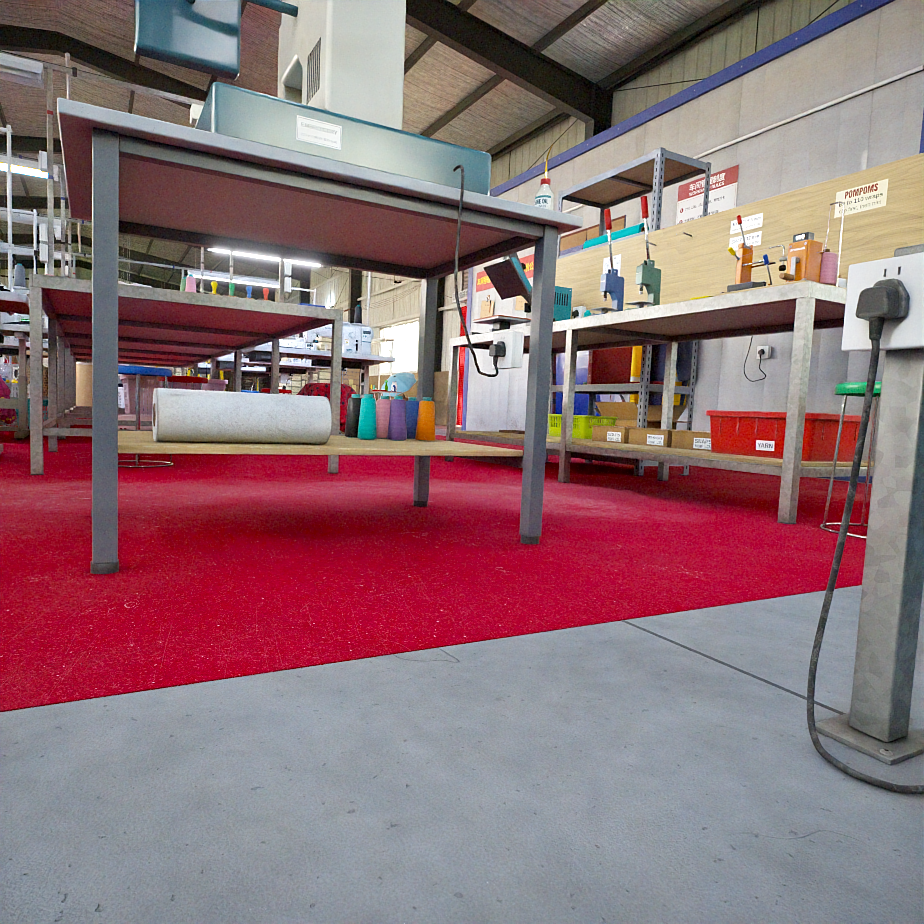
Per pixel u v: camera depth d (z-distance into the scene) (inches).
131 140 45.24
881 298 23.96
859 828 20.92
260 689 29.13
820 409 166.69
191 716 26.36
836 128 163.11
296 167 49.83
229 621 37.77
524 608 42.87
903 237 96.84
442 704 28.44
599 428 132.90
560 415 149.61
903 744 26.17
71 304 125.94
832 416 91.07
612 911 16.93
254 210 61.46
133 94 506.23
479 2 346.89
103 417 45.82
